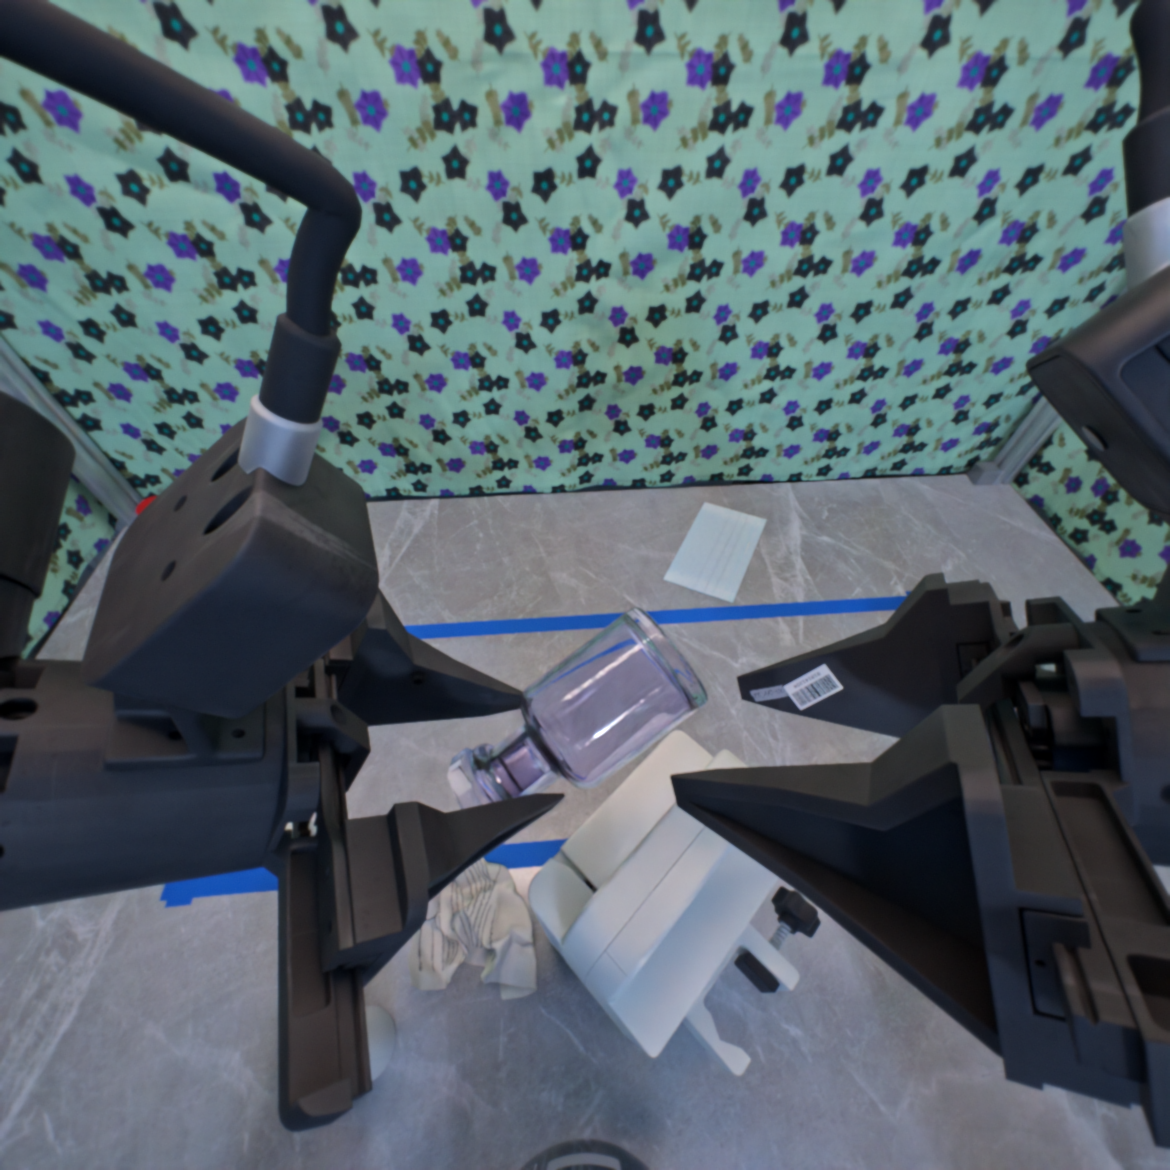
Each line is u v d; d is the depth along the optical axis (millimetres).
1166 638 108
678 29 432
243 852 132
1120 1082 80
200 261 527
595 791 519
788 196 534
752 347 658
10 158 454
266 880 465
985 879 81
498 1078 386
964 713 99
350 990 124
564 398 680
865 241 568
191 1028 402
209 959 429
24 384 581
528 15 414
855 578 701
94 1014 406
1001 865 80
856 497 805
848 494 809
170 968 425
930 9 435
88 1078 383
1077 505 732
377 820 137
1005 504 800
